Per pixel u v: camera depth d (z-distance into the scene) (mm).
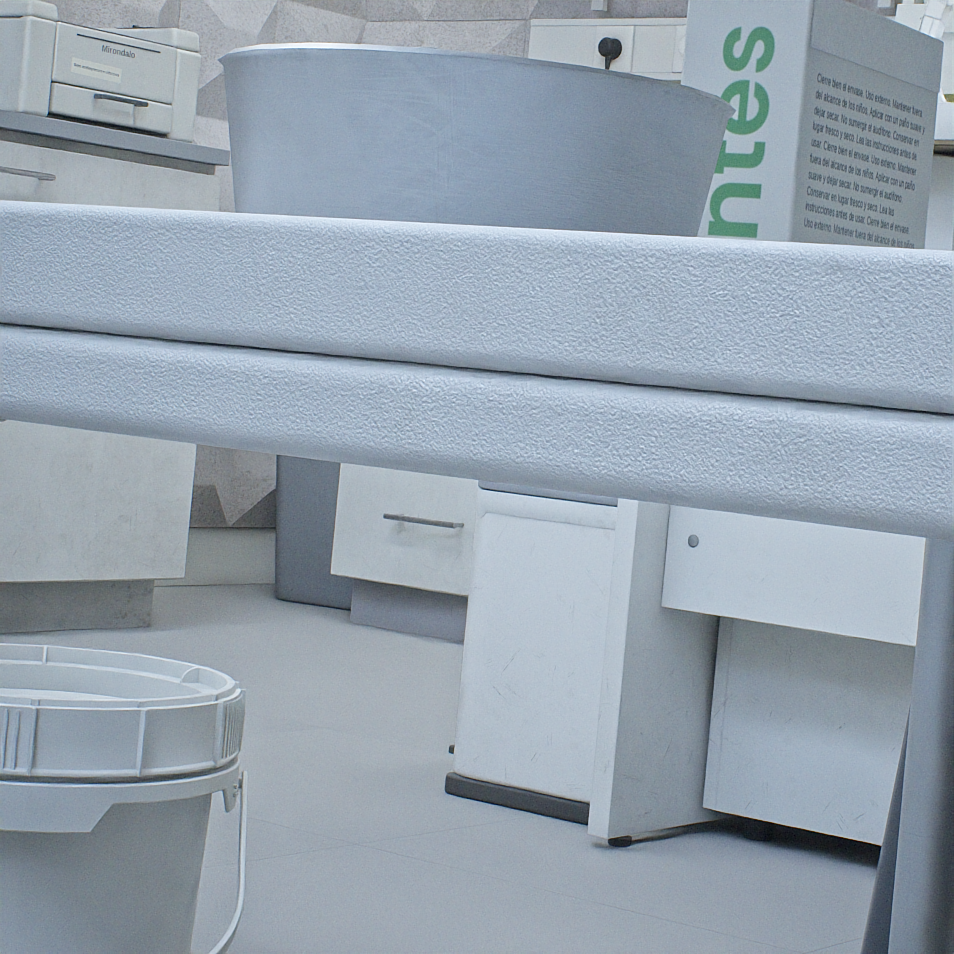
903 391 275
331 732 3022
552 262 304
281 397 328
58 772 1456
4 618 3679
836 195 534
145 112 3819
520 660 2619
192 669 1653
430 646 4004
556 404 302
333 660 3713
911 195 568
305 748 2885
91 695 1671
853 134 539
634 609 2446
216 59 4516
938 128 2241
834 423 280
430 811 2561
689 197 426
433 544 4081
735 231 522
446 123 398
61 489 3669
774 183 519
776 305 285
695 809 2562
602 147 406
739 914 2203
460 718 2663
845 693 2474
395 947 1964
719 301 290
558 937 2050
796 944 2105
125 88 3787
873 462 277
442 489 4078
